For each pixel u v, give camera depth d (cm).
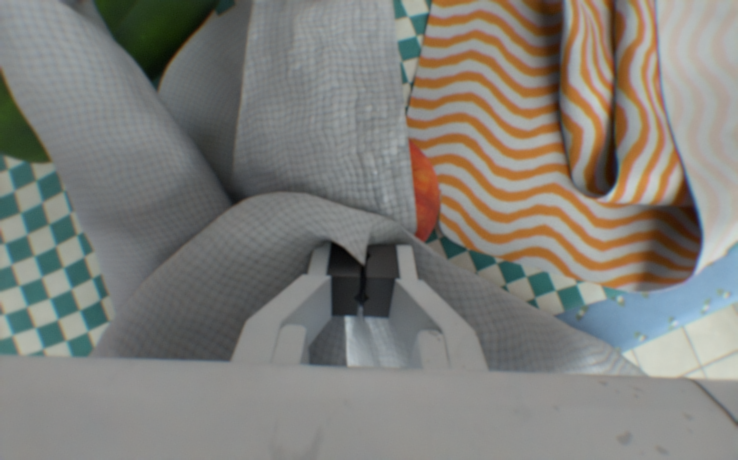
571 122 16.1
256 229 8.4
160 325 8.1
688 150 15.8
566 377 5.5
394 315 8.9
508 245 16.8
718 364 107.5
